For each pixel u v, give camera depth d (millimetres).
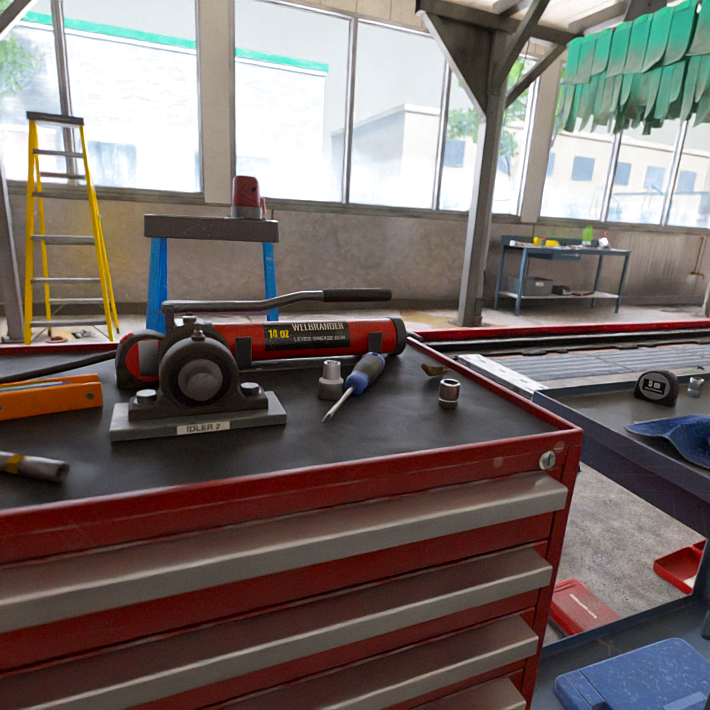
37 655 367
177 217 1309
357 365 646
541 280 6534
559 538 561
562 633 1476
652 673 1133
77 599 332
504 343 4646
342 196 5899
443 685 502
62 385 521
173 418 493
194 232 1327
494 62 4957
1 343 3970
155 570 349
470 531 504
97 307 5132
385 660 503
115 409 505
